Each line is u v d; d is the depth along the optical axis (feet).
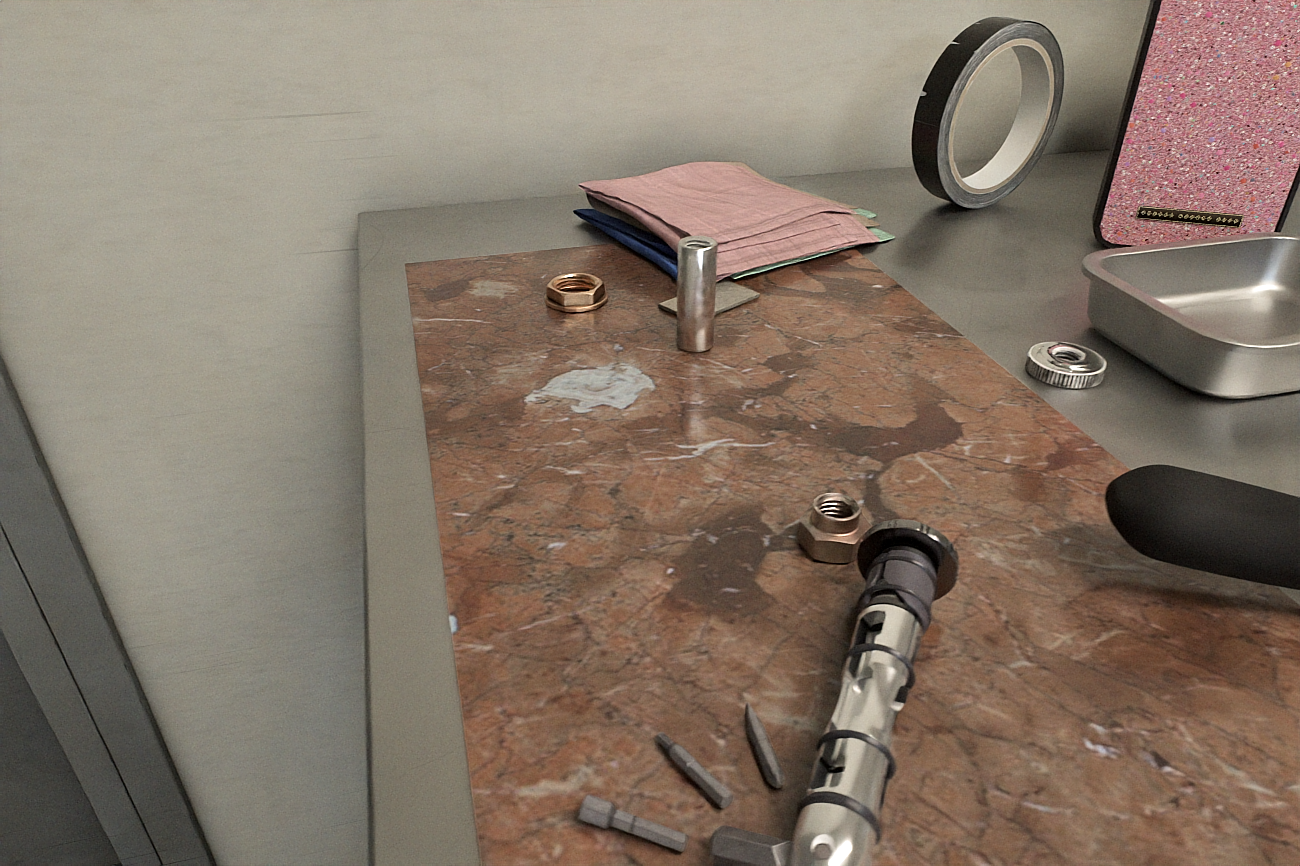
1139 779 0.699
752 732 0.724
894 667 0.713
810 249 1.553
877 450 1.080
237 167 1.732
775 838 0.626
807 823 0.614
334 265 1.875
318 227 1.827
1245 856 0.646
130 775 2.389
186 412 1.957
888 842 0.655
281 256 1.838
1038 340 1.328
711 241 1.232
